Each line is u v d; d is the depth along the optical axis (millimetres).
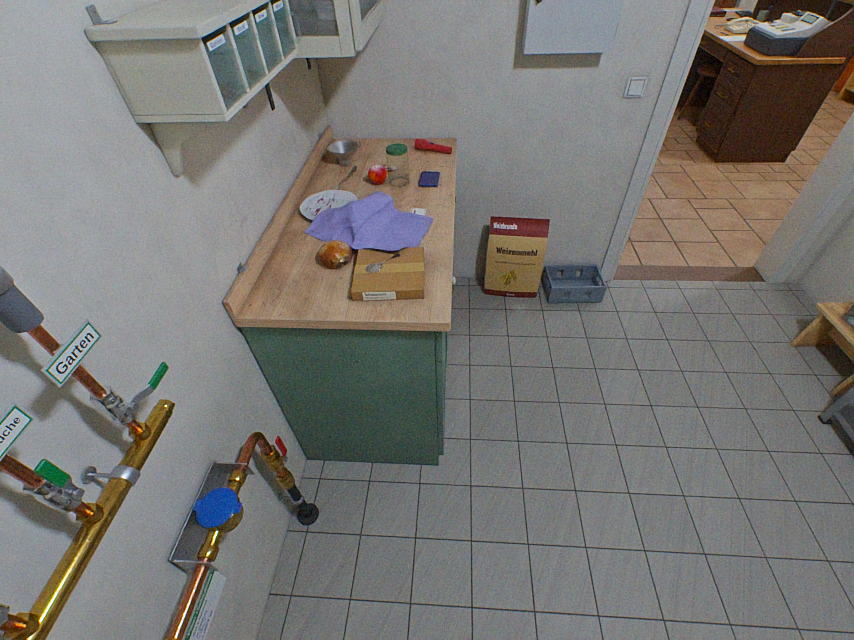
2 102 562
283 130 1458
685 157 3594
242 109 1181
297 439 1652
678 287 2439
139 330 815
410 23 1658
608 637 1312
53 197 636
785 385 1944
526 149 1985
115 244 753
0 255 564
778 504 1575
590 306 2352
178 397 934
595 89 1785
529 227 2144
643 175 2024
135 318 804
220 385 1101
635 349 2124
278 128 1418
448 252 1311
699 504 1584
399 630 1342
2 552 575
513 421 1858
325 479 1702
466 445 1785
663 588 1399
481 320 2303
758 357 2063
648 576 1425
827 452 1711
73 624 686
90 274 703
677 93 1762
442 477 1690
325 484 1686
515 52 1707
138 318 811
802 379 1964
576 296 2339
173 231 906
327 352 1239
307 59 1658
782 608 1350
